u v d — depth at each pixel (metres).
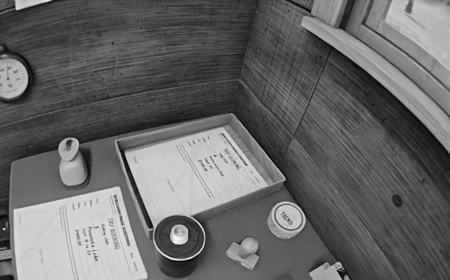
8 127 0.489
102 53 0.510
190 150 0.654
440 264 0.280
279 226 0.517
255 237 0.523
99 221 0.483
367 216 0.443
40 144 0.580
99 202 0.514
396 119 0.353
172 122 0.765
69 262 0.404
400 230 0.369
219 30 0.609
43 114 0.530
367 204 0.440
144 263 0.443
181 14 0.533
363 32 0.381
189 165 0.619
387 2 0.323
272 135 0.683
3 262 0.586
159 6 0.494
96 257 0.428
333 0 0.380
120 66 0.557
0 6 0.299
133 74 0.590
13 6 0.320
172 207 0.532
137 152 0.619
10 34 0.354
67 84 0.515
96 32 0.468
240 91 0.772
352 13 0.387
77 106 0.570
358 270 0.474
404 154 0.350
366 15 0.370
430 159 0.303
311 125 0.547
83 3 0.406
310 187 0.588
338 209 0.516
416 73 0.310
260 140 0.738
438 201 0.292
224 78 0.735
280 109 0.628
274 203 0.593
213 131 0.717
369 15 0.365
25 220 0.433
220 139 0.699
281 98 0.615
